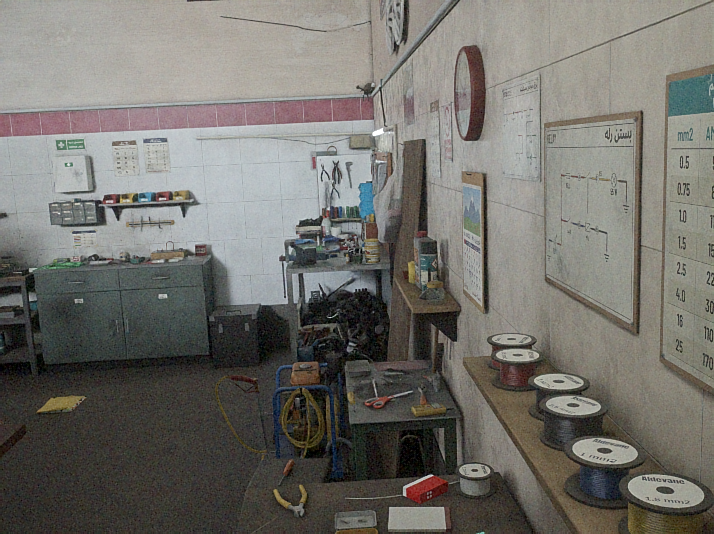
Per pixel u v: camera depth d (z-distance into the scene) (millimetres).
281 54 6155
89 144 6193
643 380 1037
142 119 6179
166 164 6247
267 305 6487
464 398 2522
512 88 1651
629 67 1027
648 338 1013
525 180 1596
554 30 1345
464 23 2171
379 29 5360
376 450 4206
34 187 6232
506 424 1171
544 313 1508
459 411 2642
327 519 1756
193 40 6104
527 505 1733
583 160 1215
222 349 5960
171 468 4096
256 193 6326
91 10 6028
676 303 913
